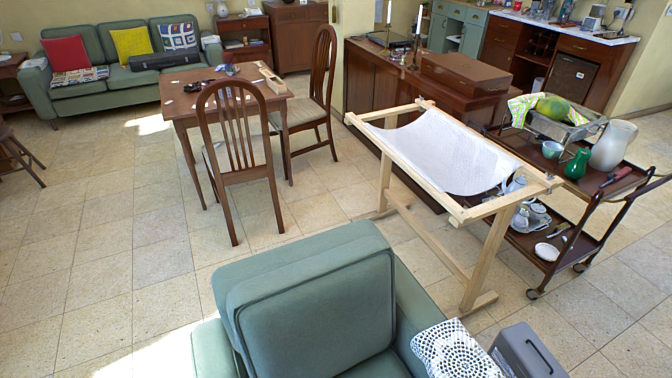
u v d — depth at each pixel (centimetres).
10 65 301.3
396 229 217.6
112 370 145.4
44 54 325.3
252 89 152.1
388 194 207.4
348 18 277.7
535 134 170.2
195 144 300.9
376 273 89.8
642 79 318.0
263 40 422.1
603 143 144.8
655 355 151.3
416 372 106.0
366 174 265.8
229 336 91.8
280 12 381.3
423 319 102.7
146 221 221.4
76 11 335.5
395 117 182.2
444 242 208.8
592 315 168.4
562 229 181.1
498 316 168.5
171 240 208.2
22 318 163.9
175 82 219.9
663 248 204.7
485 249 138.3
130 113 351.5
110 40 339.3
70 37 319.2
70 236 209.6
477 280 149.0
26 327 160.1
